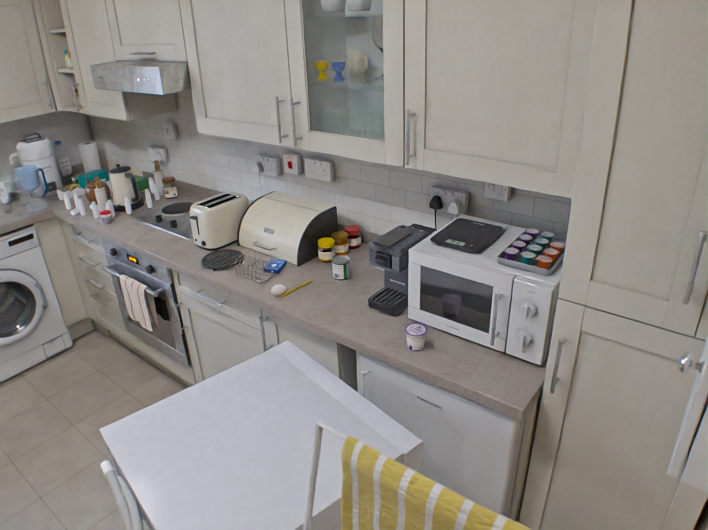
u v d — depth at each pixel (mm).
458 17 1408
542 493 1597
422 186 2060
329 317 1824
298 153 2415
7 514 2141
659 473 1327
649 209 1118
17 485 2287
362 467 843
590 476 1470
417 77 1546
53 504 2195
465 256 1602
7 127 3169
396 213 2189
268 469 1276
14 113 2913
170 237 2507
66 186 3342
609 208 1173
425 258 1636
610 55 1047
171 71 2135
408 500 796
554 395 1440
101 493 2253
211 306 2268
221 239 2342
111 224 2695
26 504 2192
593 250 1224
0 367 2926
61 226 3053
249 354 2233
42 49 2943
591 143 1138
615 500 1445
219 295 2207
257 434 1384
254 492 1214
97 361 3143
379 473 823
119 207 2855
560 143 1358
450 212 1950
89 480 2319
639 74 1034
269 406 1481
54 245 3046
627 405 1319
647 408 1286
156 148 3085
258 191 2693
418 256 1651
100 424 2651
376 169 2169
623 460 1383
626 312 1227
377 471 825
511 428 1449
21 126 3235
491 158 1505
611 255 1209
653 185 1095
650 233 1135
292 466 1282
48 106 3057
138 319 2575
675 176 1061
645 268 1169
